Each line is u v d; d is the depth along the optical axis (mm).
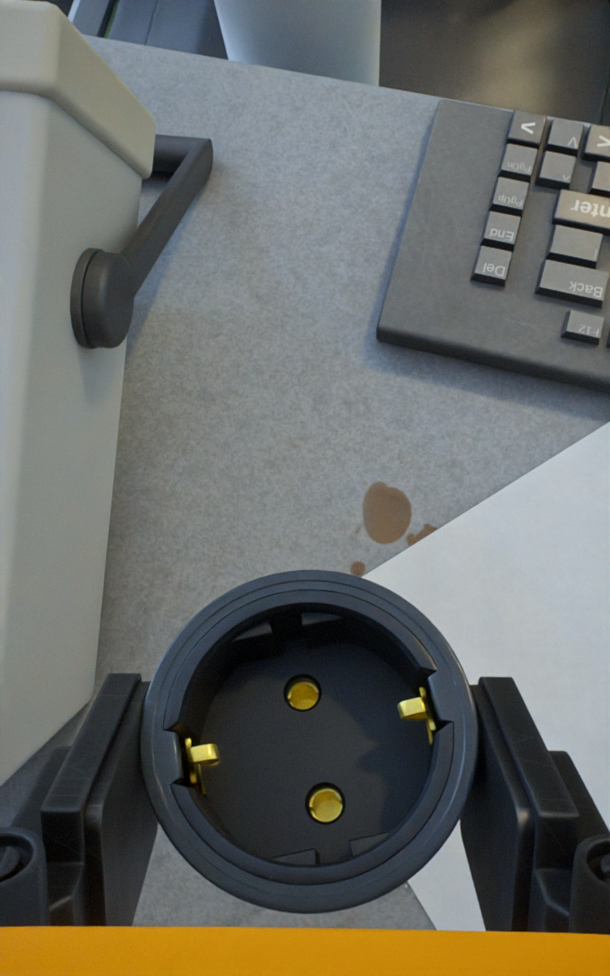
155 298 451
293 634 154
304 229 449
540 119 427
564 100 750
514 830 110
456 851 397
